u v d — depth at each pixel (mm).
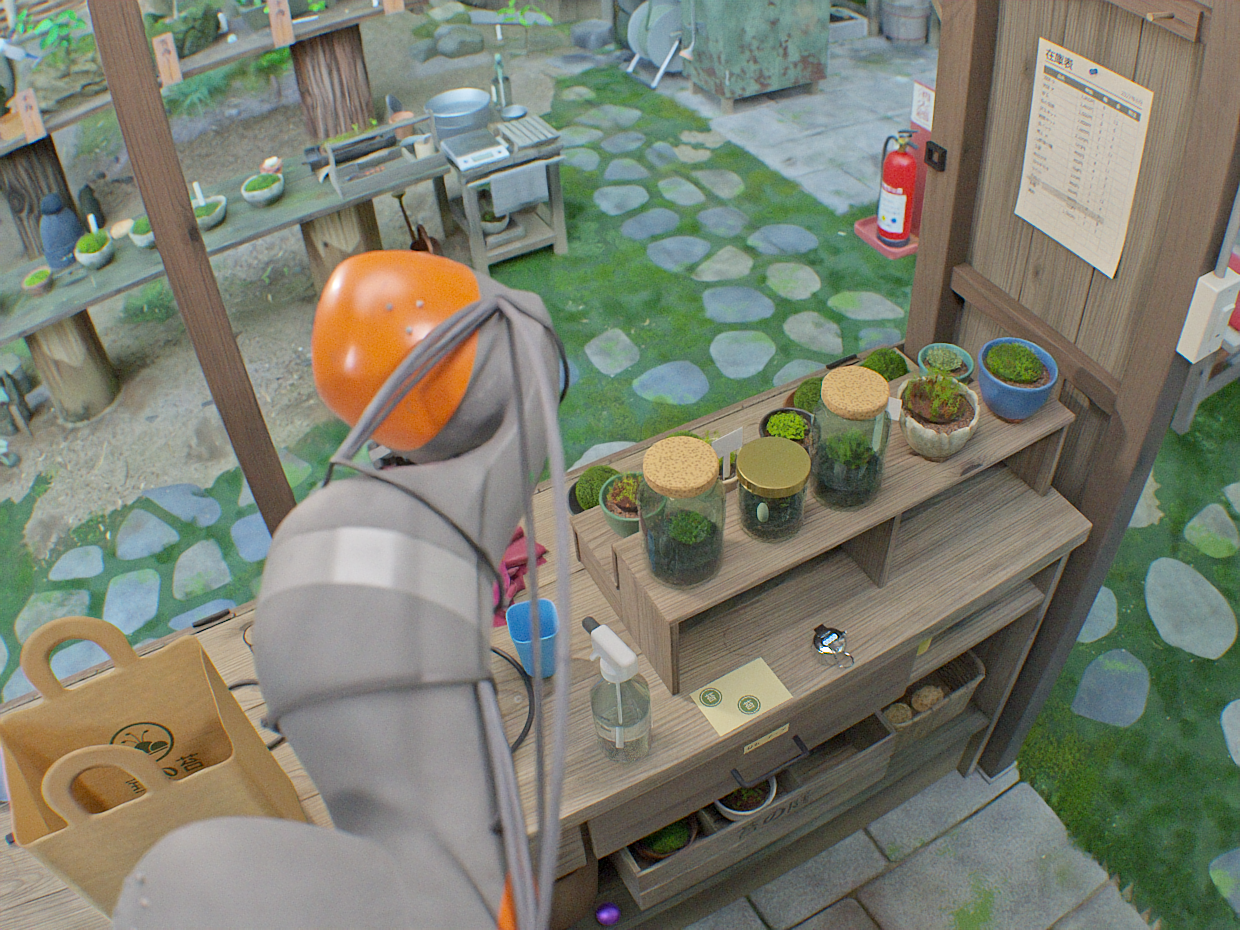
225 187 3129
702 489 1065
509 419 607
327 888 386
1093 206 1276
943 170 1471
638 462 1570
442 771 470
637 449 1592
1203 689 2096
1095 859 1821
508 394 630
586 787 1167
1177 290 1134
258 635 492
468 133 3264
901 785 1885
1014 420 1337
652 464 1082
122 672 929
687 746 1203
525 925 446
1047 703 2126
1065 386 1476
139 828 837
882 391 1152
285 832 408
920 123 3272
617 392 2991
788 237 3584
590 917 1600
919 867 1868
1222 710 2044
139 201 4241
